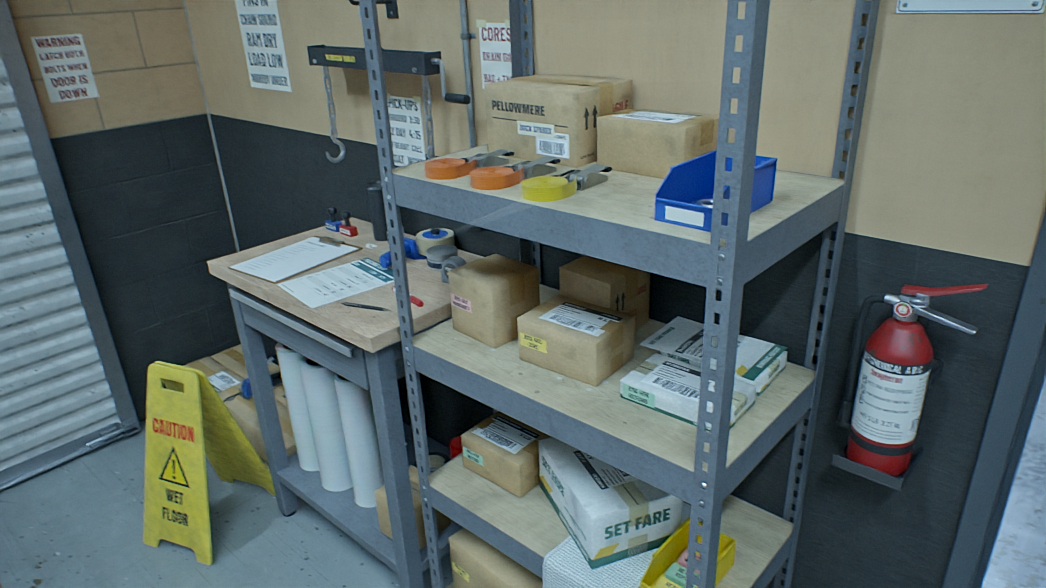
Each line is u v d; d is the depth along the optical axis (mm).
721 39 1367
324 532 2387
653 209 1166
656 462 1218
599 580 1475
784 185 1264
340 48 2091
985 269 1190
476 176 1313
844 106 1245
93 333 2758
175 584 2203
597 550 1486
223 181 3056
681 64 1440
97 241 2752
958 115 1143
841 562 1575
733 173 942
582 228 1156
